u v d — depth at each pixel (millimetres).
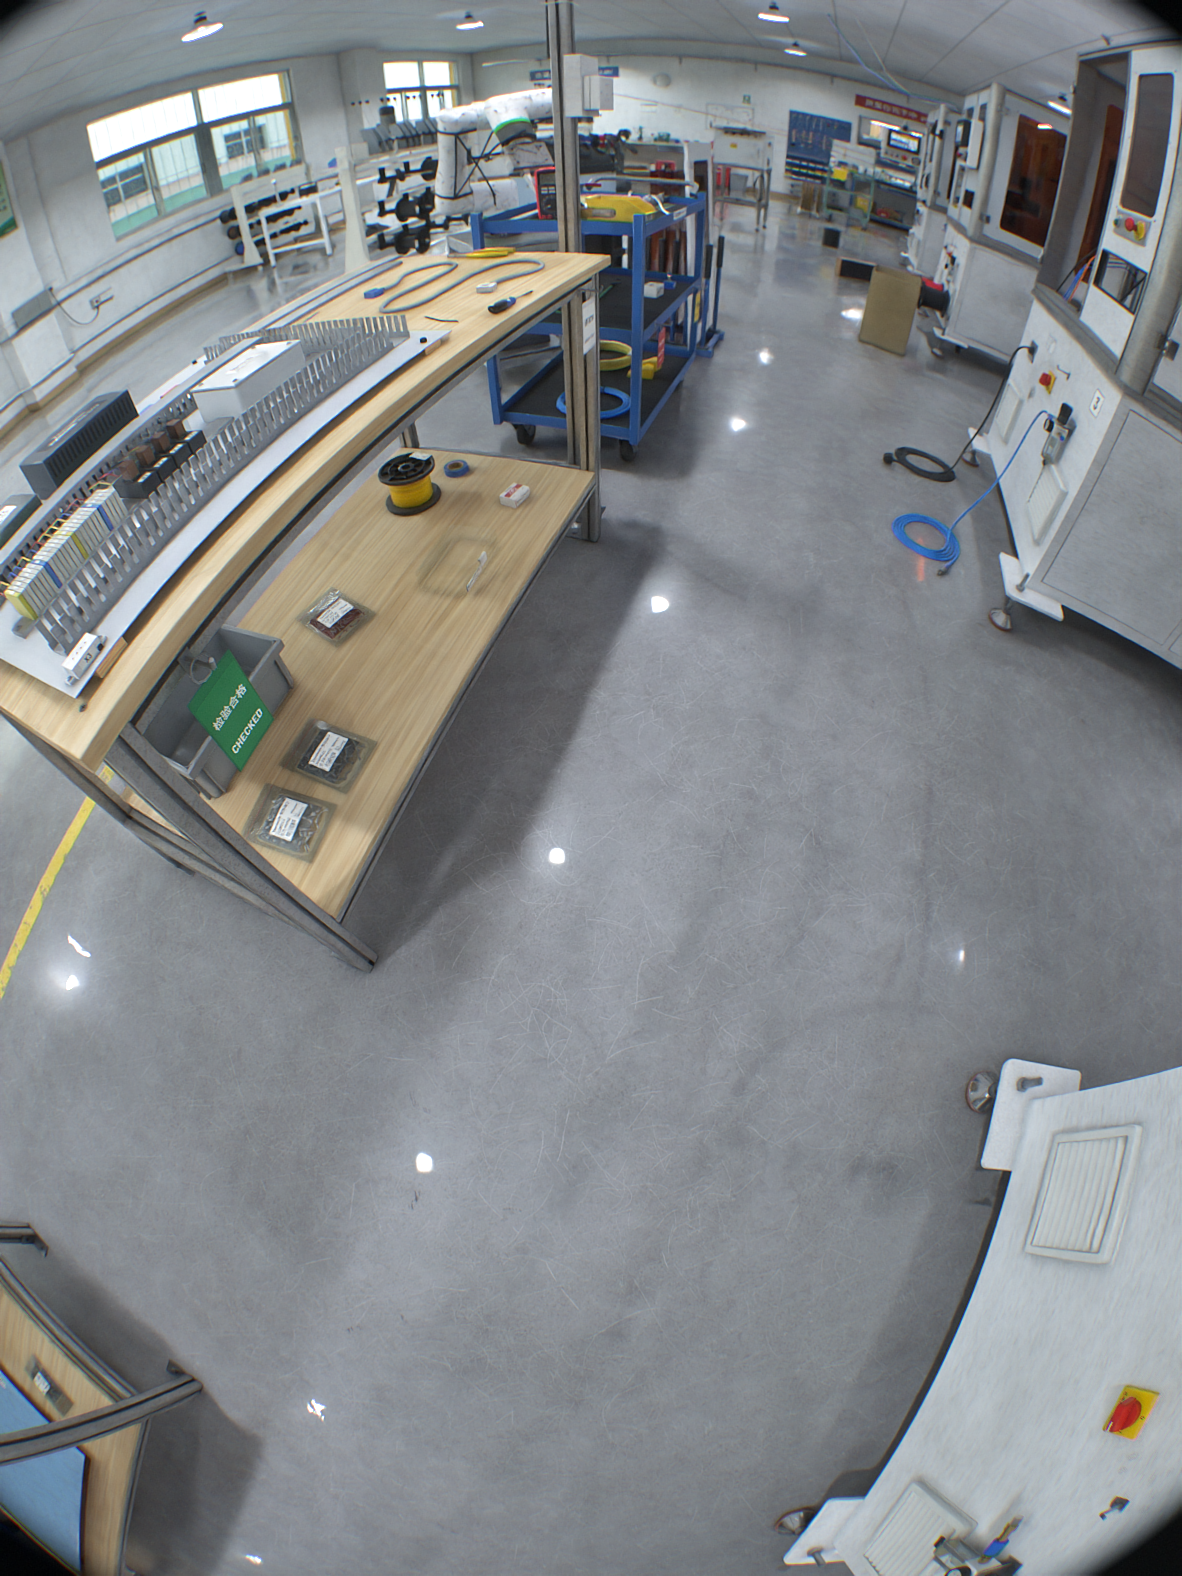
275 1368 663
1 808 1277
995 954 1056
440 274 929
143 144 2495
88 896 1153
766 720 1347
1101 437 950
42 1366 387
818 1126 926
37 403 3259
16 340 2654
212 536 508
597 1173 906
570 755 1313
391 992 1071
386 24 2628
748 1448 587
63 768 827
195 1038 1008
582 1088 984
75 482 527
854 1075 967
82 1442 239
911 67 3038
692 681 1404
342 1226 843
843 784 1263
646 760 1303
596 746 1323
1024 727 1329
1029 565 1387
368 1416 628
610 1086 984
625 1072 996
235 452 564
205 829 600
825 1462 540
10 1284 485
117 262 3304
